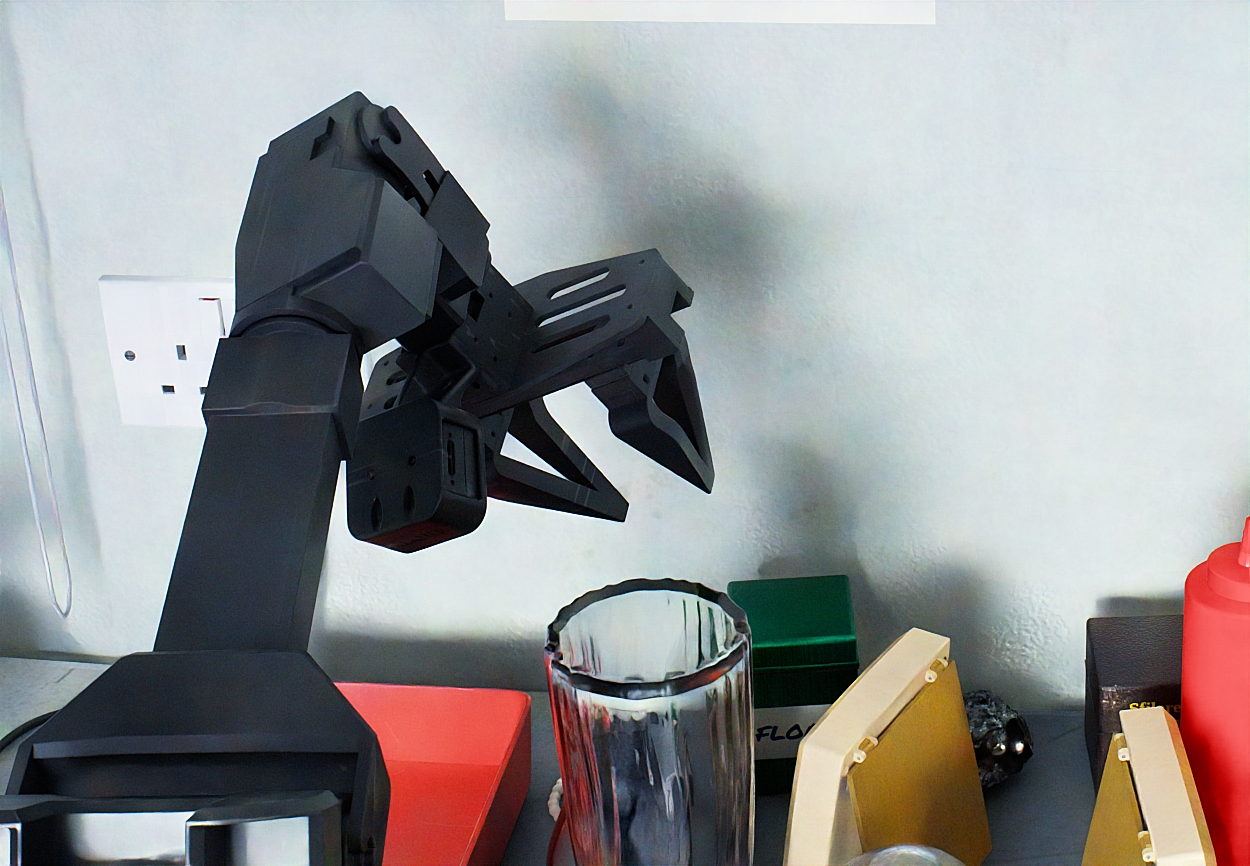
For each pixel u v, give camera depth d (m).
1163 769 0.855
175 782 0.574
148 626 1.173
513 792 1.003
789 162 1.042
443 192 0.795
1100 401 1.060
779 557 1.109
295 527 0.636
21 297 1.119
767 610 1.035
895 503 1.091
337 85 1.059
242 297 0.717
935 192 1.037
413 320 0.710
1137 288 1.040
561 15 1.032
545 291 0.848
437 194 0.790
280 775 0.573
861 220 1.046
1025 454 1.074
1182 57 1.002
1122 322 1.046
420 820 1.017
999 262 1.044
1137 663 1.008
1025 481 1.078
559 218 1.066
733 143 1.042
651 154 1.049
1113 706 0.993
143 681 0.583
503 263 1.077
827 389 1.076
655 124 1.044
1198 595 0.905
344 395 0.684
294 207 0.742
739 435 1.090
